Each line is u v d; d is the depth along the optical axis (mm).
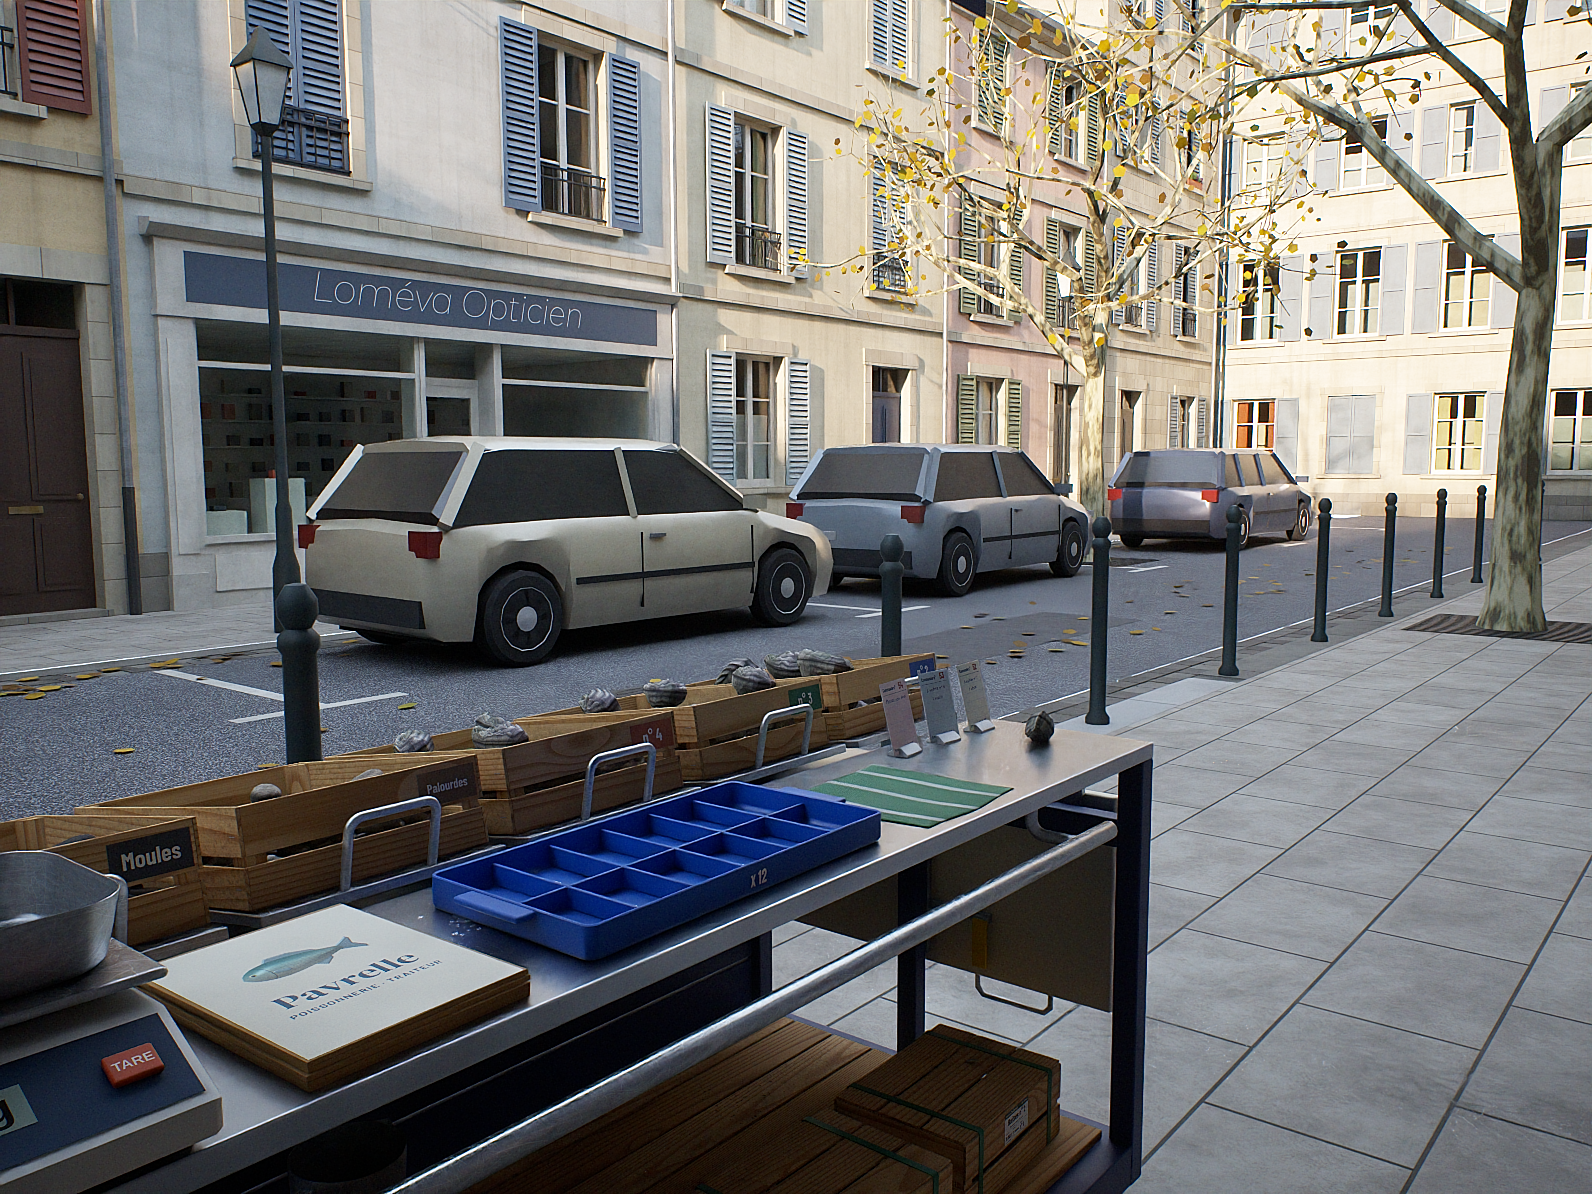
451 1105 1887
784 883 1271
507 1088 1969
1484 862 4040
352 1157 1618
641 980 1075
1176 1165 2313
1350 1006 2981
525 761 1431
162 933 1109
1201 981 3127
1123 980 1928
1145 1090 2588
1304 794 4868
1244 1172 2289
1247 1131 2429
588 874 1280
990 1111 1793
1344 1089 2589
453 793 1353
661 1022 2233
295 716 2865
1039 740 1895
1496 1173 2282
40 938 780
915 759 1797
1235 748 5647
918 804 1558
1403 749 5615
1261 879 3885
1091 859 2010
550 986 1024
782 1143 1711
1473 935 3422
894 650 4729
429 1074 911
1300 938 3405
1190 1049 2767
